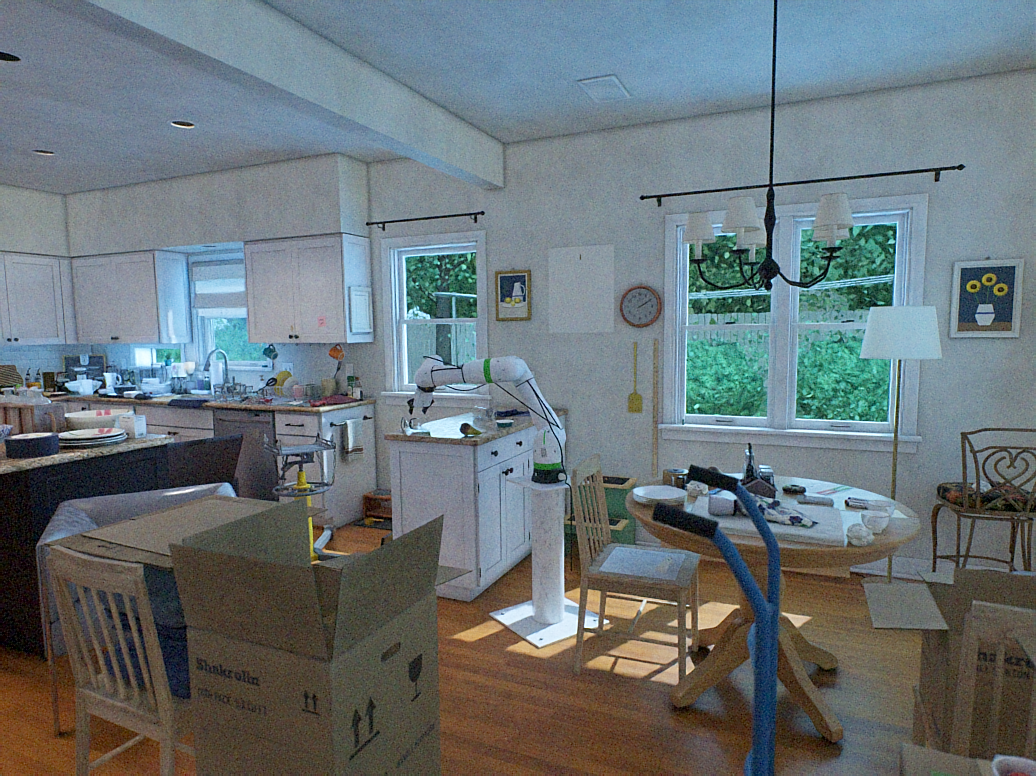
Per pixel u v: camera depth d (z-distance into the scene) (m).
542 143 4.393
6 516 2.944
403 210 4.893
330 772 1.486
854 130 3.638
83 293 6.026
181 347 5.998
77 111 3.747
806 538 2.083
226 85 3.382
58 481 2.953
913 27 2.820
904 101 3.529
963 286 3.492
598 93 3.535
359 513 5.054
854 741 2.271
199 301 5.794
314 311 4.934
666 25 2.773
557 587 3.170
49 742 2.322
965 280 3.486
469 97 3.600
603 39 2.899
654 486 2.668
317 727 1.489
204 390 5.779
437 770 1.907
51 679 2.330
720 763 2.165
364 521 4.966
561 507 3.152
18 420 3.262
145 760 2.217
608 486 4.129
